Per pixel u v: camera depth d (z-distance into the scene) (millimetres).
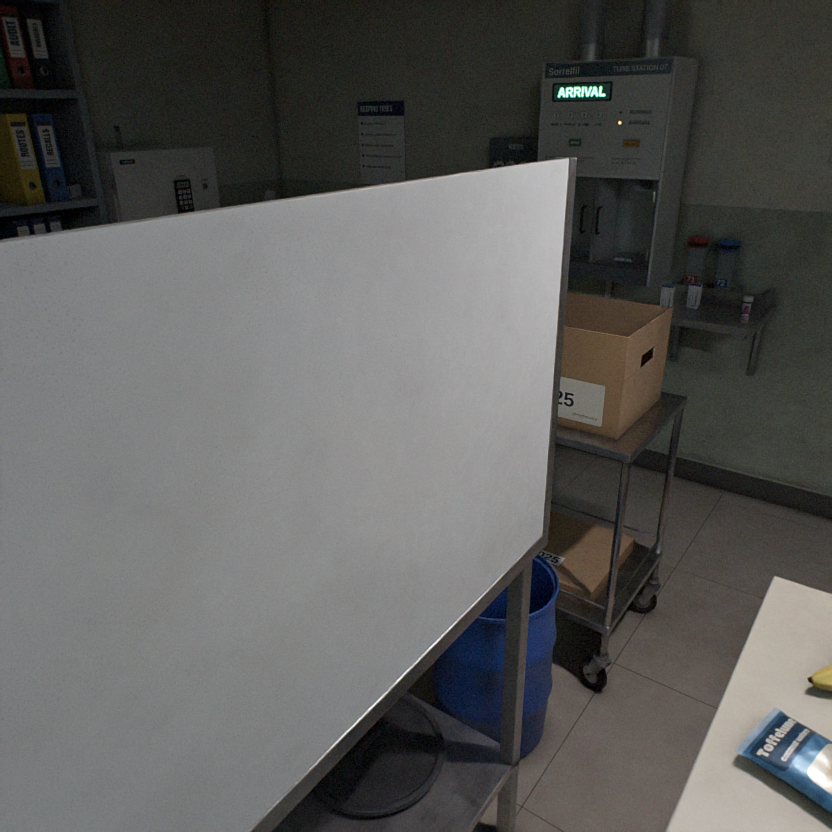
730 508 2985
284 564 717
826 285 2617
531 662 1696
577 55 2691
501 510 1123
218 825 729
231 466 625
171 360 548
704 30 2567
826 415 2772
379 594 881
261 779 771
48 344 466
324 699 835
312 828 1405
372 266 719
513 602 1361
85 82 3060
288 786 817
